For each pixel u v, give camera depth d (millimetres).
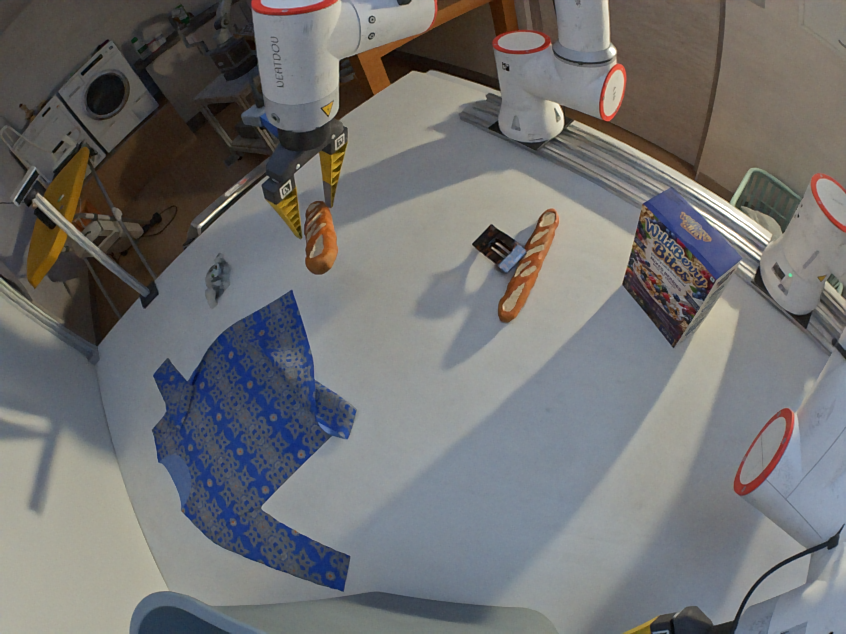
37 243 1300
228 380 753
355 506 581
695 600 375
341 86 2737
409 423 624
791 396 456
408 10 331
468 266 733
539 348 626
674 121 1510
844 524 136
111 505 611
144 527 643
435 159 894
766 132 1050
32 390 589
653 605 396
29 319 710
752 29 768
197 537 611
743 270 558
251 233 947
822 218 348
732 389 501
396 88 1102
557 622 427
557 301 655
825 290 483
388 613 354
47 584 301
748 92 1001
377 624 299
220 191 2484
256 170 1168
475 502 542
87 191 2602
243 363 762
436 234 787
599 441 534
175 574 581
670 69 1310
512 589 468
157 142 2841
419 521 548
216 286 847
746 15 742
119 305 2267
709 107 1268
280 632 218
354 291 773
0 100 1705
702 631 197
